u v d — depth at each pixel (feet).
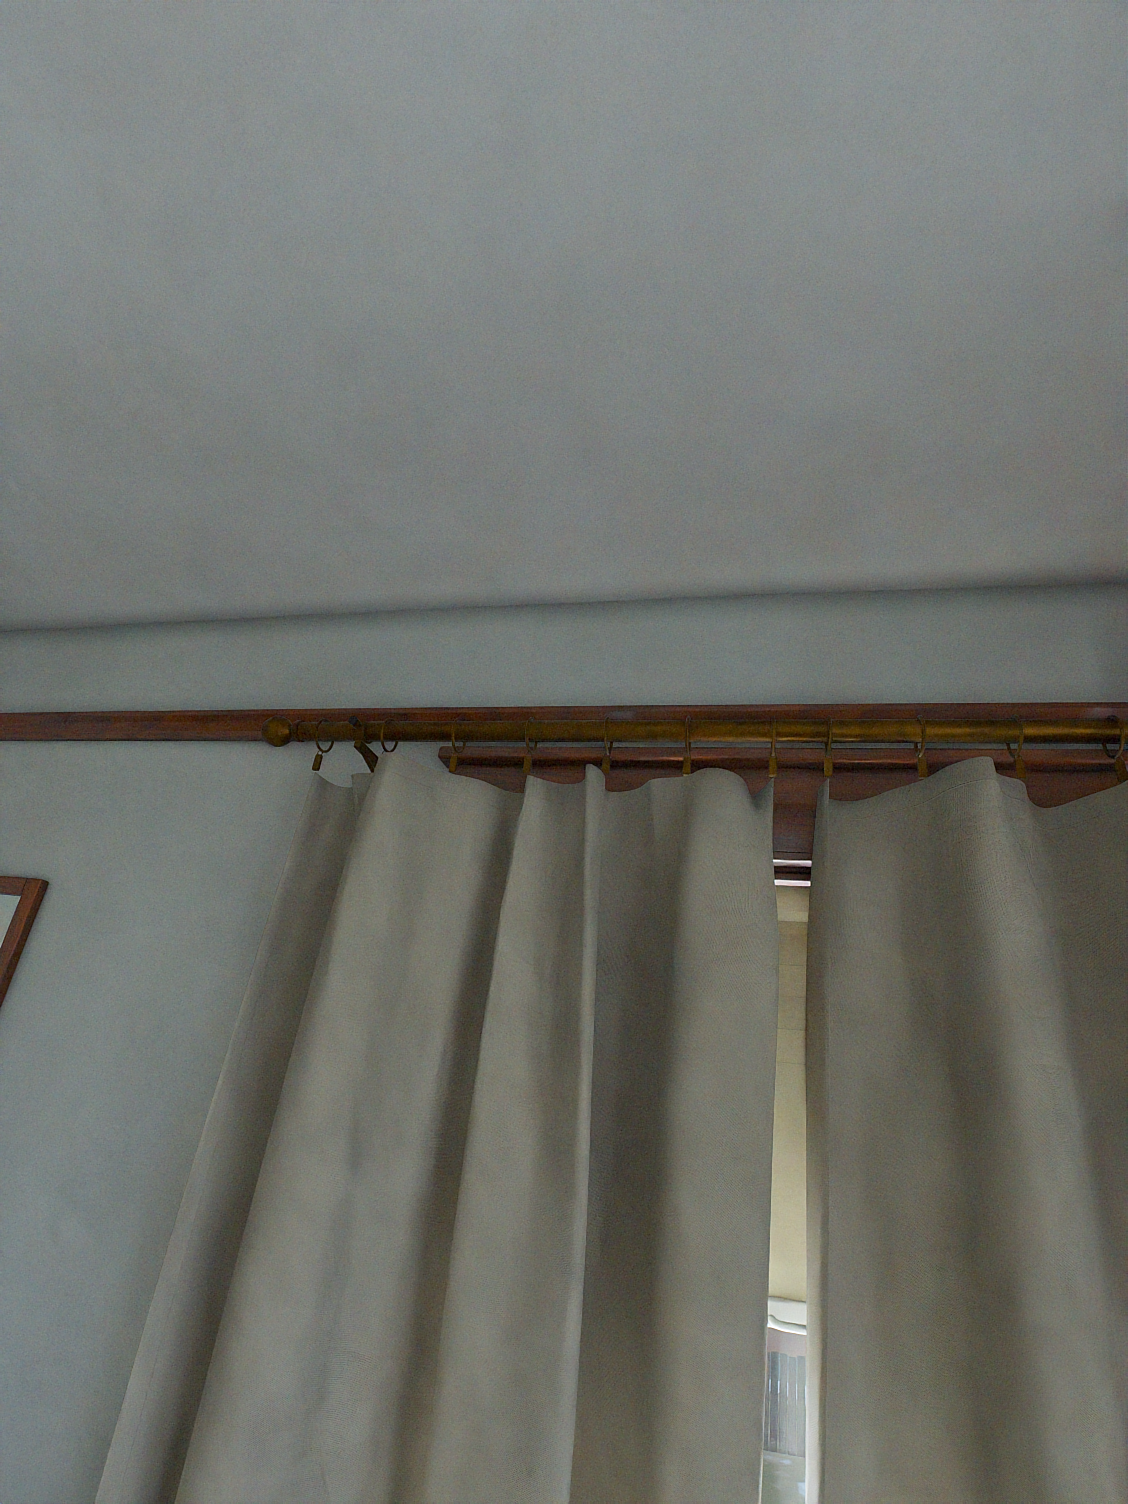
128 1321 2.769
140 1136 3.082
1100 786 2.794
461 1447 1.925
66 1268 2.905
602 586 3.673
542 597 3.808
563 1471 1.813
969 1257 1.959
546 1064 2.412
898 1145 2.179
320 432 2.986
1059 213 1.966
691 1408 1.829
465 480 3.140
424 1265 2.379
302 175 2.111
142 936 3.509
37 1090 3.277
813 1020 2.344
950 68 1.717
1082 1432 1.602
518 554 3.529
